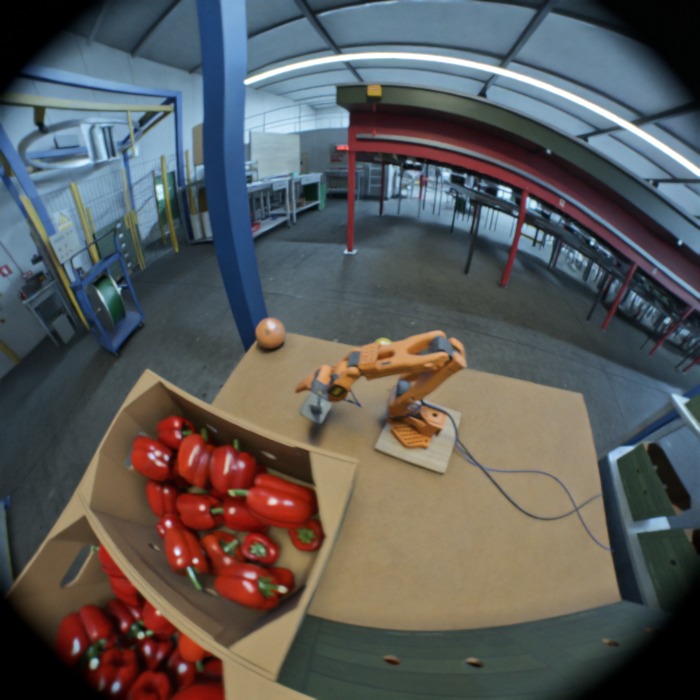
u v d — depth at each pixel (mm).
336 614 187
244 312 743
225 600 132
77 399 953
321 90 5904
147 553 128
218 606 109
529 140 841
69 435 694
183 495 282
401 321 1736
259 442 297
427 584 229
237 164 440
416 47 1936
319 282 2134
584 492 267
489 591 178
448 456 431
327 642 105
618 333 1858
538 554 203
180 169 2450
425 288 2106
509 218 7776
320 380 417
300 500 253
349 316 1767
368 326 1687
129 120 945
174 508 270
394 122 1445
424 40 1639
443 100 897
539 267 3129
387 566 274
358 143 1705
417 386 364
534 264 3189
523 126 765
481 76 2467
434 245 3045
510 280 2453
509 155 1254
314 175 3628
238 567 164
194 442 291
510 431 469
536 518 277
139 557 105
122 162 2158
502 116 792
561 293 2461
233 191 479
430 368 318
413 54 2176
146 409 298
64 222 835
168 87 1781
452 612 163
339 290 2033
